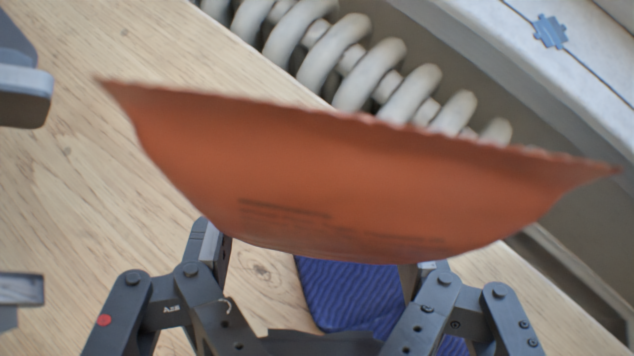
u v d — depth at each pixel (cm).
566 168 6.6
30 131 38.9
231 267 36.3
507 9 52.6
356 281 35.7
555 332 35.1
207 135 7.6
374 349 13.4
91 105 39.5
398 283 35.6
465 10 52.5
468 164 7.4
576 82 50.4
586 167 6.4
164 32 41.3
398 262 13.3
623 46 51.9
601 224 74.7
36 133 38.8
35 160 38.2
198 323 13.5
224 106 6.7
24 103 10.5
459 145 6.6
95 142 38.7
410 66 80.5
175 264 36.3
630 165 55.4
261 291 35.9
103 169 38.1
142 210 37.3
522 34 51.8
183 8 41.9
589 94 50.1
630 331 89.0
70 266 36.0
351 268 35.9
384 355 12.5
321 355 13.1
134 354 13.5
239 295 35.8
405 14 69.3
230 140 7.6
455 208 8.2
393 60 64.1
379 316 35.0
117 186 37.7
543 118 62.6
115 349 12.5
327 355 13.1
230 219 9.7
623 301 88.4
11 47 40.8
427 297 15.2
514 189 7.7
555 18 52.2
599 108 49.7
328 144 7.4
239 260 36.4
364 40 70.4
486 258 36.6
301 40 67.0
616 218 69.8
